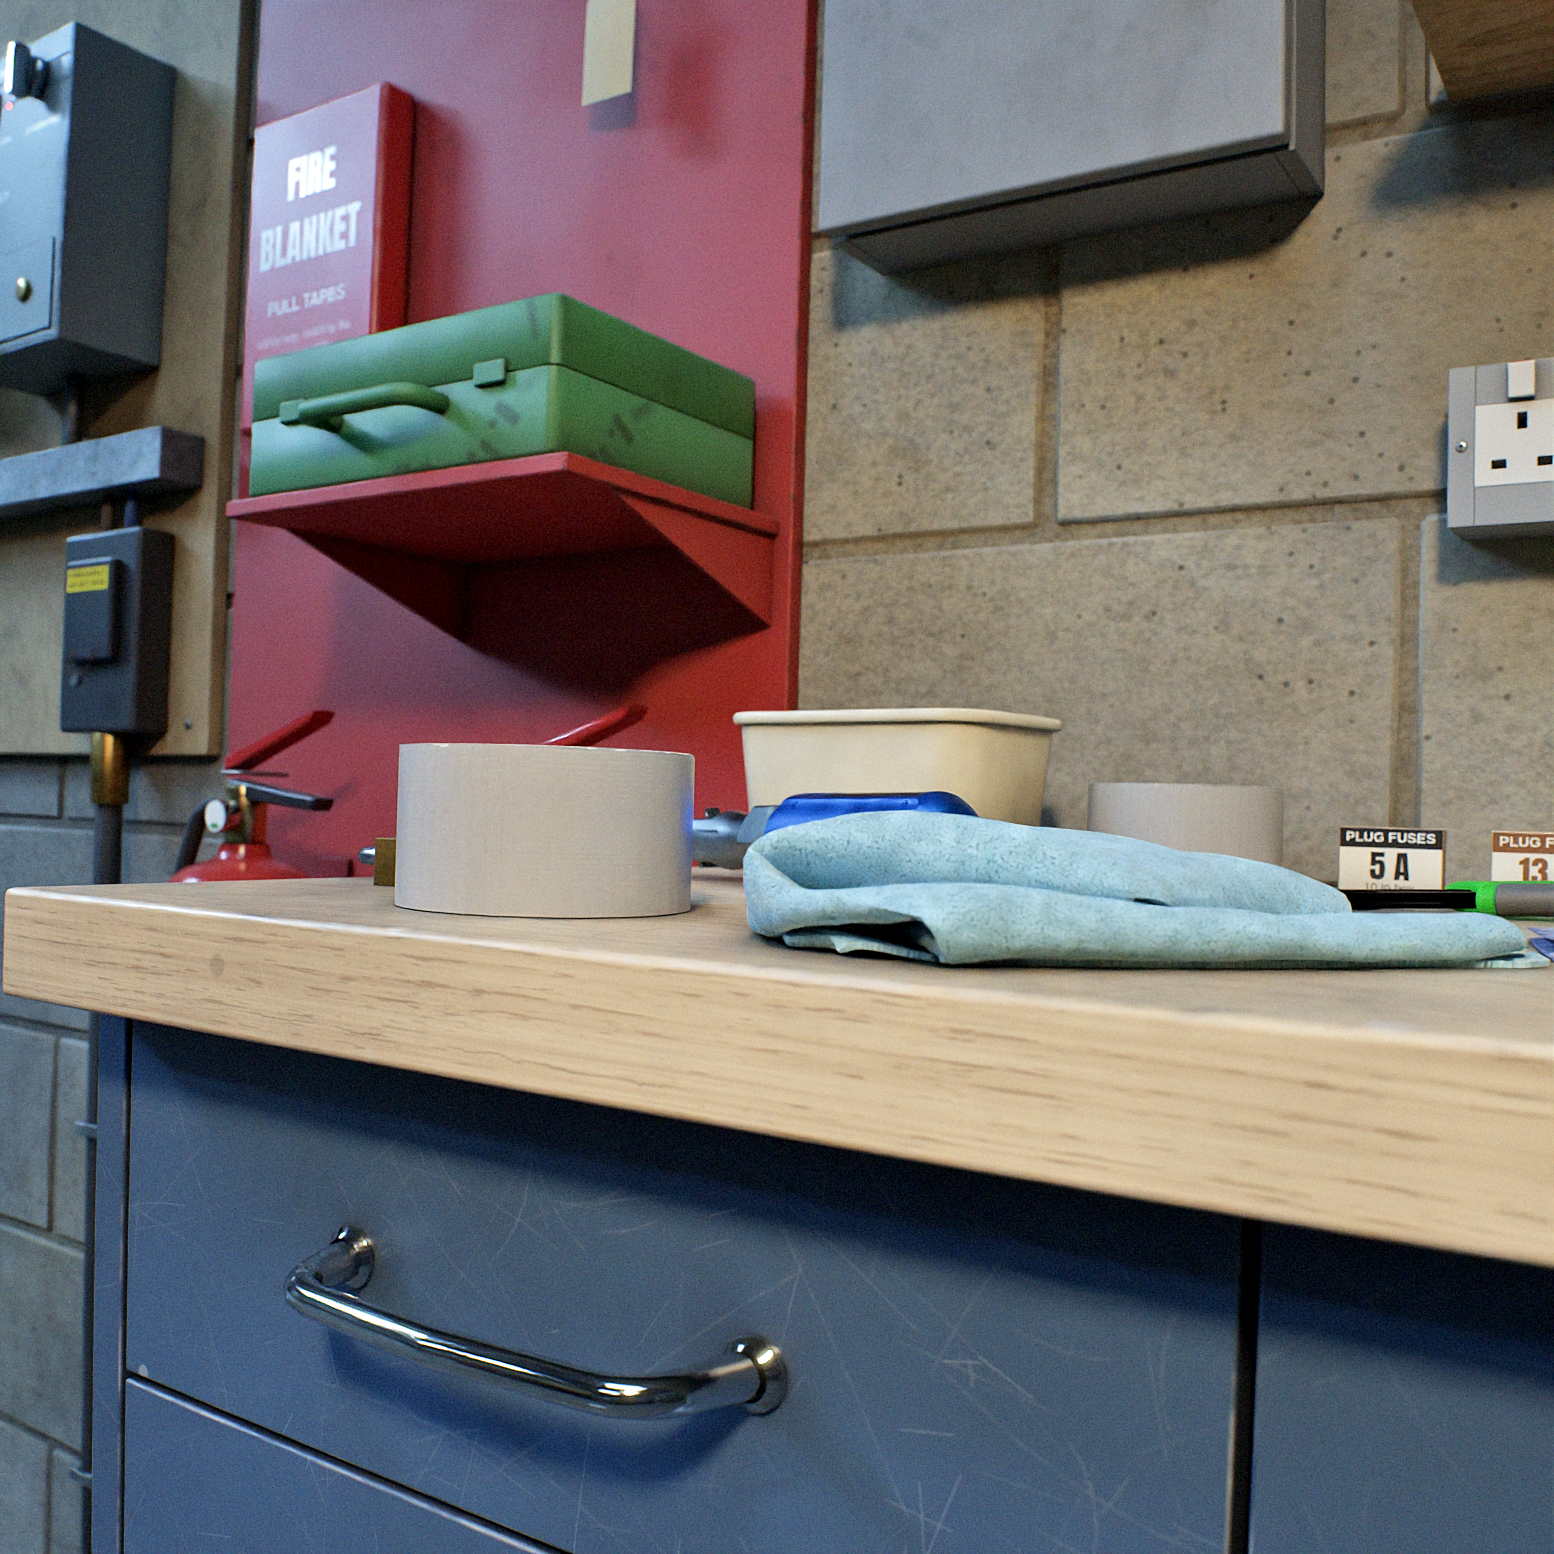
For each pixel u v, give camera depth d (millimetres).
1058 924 356
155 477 1381
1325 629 859
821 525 1053
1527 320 801
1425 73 837
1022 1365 352
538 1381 380
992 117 885
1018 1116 311
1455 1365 299
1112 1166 300
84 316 1394
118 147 1418
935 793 591
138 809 1497
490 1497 446
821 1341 383
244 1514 511
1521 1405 292
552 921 461
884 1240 373
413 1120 468
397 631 1266
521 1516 439
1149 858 400
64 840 1572
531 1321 438
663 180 1118
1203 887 394
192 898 508
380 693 1276
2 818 1649
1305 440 867
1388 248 843
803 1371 386
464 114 1239
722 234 1086
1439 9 726
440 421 925
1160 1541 332
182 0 1467
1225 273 896
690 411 985
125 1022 556
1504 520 764
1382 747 840
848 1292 379
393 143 1247
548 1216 436
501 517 1010
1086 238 946
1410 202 836
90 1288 1439
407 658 1258
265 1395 506
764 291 1064
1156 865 394
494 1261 447
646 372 945
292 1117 500
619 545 1109
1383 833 773
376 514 1010
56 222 1379
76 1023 1552
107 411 1515
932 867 393
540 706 1173
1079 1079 304
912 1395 368
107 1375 558
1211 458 898
